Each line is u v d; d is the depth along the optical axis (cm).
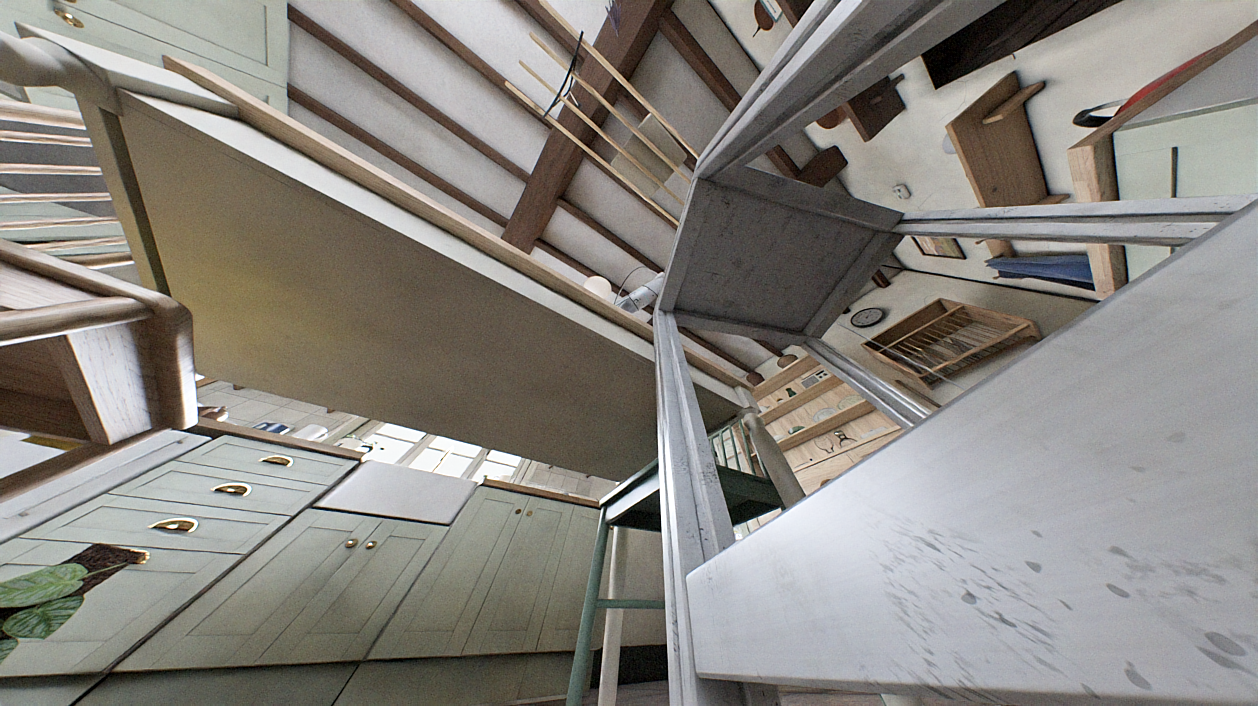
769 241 50.5
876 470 5.3
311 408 170.4
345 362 58.4
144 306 30.5
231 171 35.8
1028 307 149.6
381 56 137.5
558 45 137.7
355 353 56.9
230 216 39.3
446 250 45.6
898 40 9.9
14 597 42.0
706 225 48.1
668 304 54.6
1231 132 42.8
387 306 50.0
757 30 126.2
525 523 149.1
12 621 41.4
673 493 17.4
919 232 42.1
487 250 53.7
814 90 14.8
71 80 28.7
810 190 42.1
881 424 168.5
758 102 17.7
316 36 127.7
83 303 27.6
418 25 131.4
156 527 86.0
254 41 107.0
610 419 76.6
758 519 155.9
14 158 156.9
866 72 11.8
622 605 59.4
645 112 150.5
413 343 55.8
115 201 37.4
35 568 72.2
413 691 93.4
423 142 160.5
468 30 133.2
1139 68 65.8
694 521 15.9
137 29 86.4
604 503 75.3
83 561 47.6
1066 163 92.0
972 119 87.5
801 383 221.9
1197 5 54.9
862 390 45.6
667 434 22.4
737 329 59.6
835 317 58.7
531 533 147.7
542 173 158.7
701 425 24.1
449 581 115.4
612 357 60.9
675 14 132.8
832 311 57.6
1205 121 43.5
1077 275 113.0
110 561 49.5
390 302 49.5
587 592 58.8
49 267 27.6
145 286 45.5
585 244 203.9
